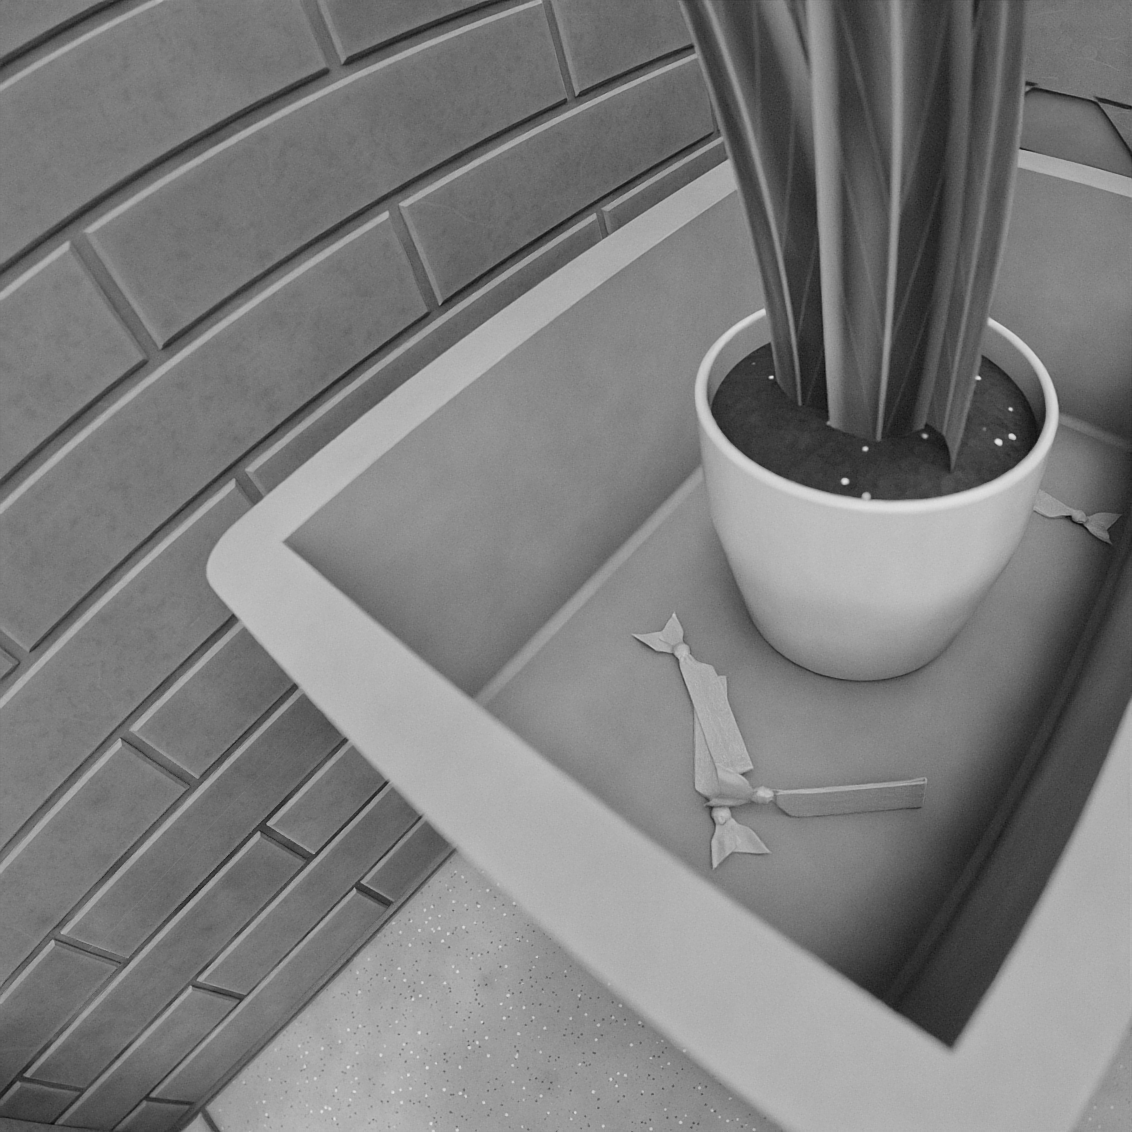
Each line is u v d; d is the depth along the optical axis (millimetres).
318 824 418
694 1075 402
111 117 183
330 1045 462
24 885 276
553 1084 418
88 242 201
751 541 276
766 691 342
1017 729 295
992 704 306
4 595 228
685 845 306
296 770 385
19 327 195
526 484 333
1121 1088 315
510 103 292
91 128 180
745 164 210
